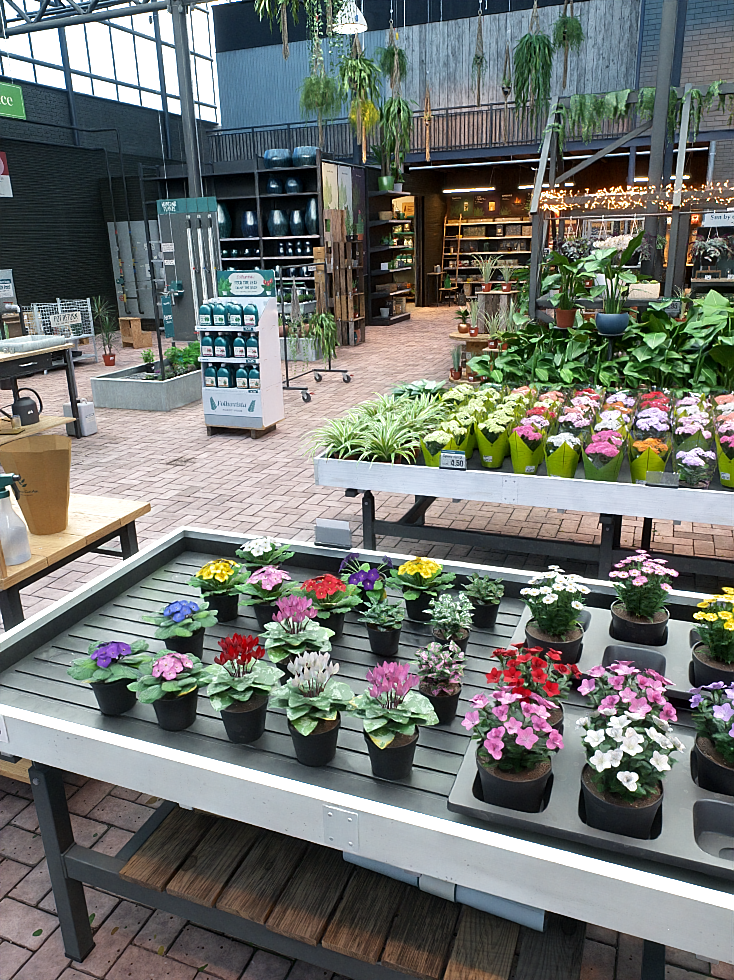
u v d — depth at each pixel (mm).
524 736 1206
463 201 18865
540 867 1135
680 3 12359
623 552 3322
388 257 15417
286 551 2341
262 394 6558
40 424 6655
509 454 3771
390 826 1222
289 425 7170
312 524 4680
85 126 14282
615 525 4143
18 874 2143
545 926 1512
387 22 16133
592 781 1190
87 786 2481
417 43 16021
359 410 3990
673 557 3246
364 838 1252
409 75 16274
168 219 10449
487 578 1955
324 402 8113
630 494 2995
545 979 1416
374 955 1474
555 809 1248
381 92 16599
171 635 1729
